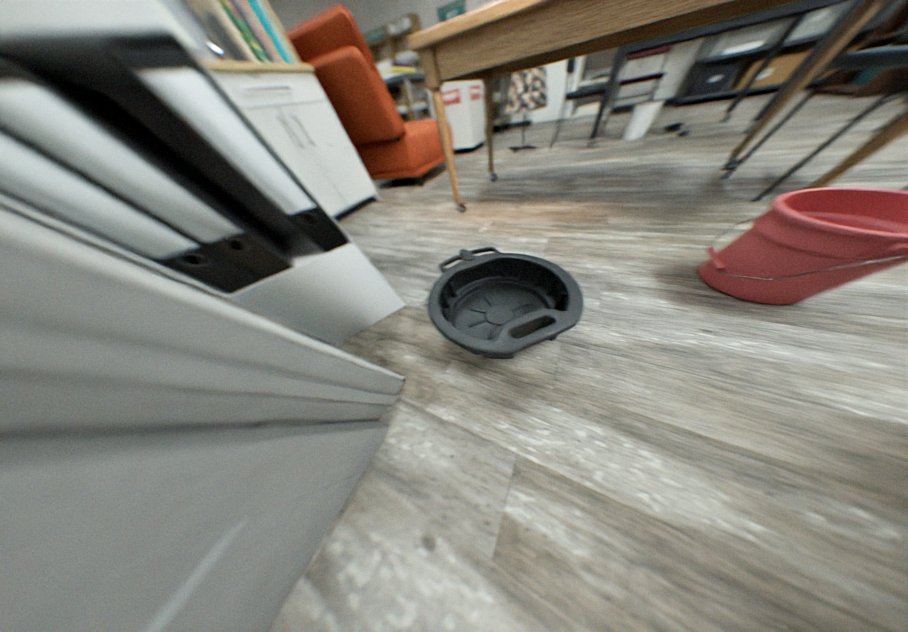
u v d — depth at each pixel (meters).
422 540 0.335
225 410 0.205
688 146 1.563
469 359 0.557
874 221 0.452
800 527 0.289
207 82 0.249
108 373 0.134
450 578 0.304
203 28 0.976
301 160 1.212
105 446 0.134
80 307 0.125
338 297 0.554
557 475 0.366
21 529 0.108
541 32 0.615
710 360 0.462
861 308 0.493
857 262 0.393
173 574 0.183
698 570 0.277
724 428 0.376
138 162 0.252
